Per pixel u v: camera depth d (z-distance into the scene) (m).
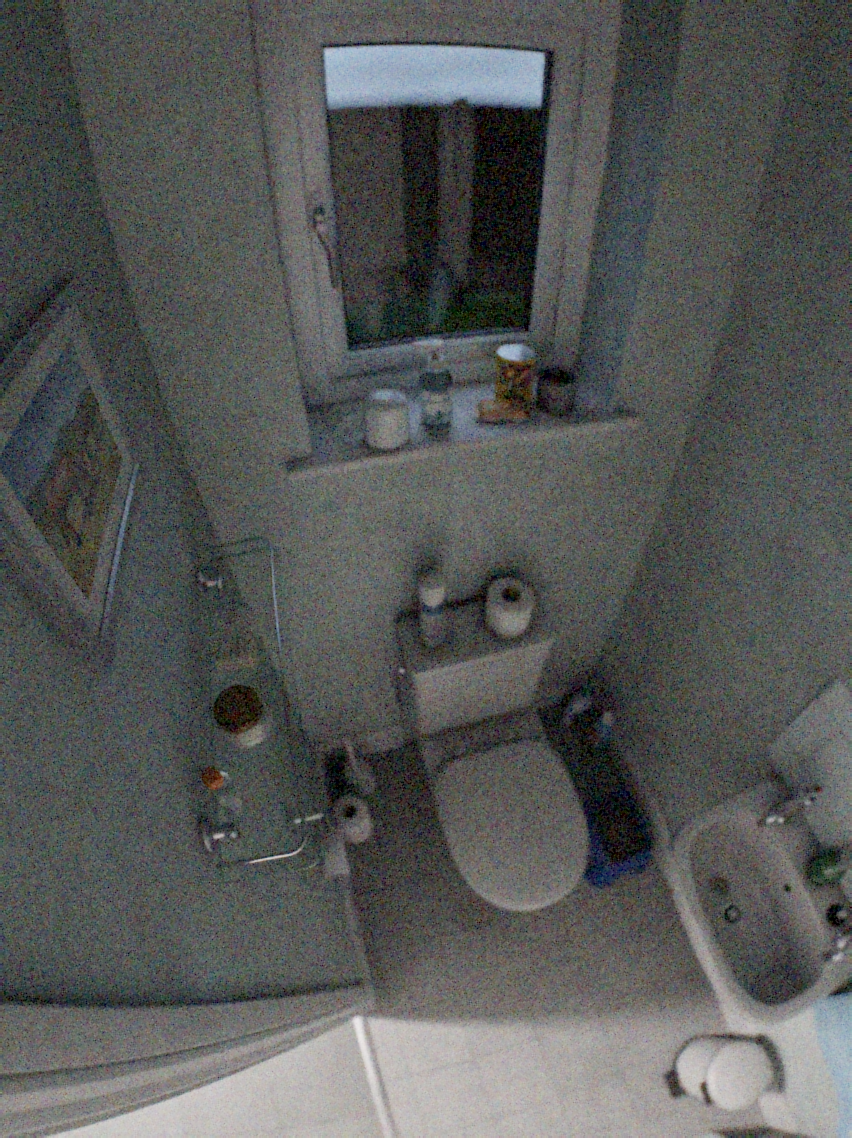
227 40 0.425
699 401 1.073
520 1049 1.244
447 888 1.582
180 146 0.505
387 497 1.049
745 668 1.102
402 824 1.724
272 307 0.708
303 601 1.204
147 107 0.454
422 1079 1.185
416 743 1.926
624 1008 1.310
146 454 0.641
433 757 1.474
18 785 0.257
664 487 1.264
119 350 0.572
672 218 0.747
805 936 0.821
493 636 1.285
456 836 1.282
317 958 0.887
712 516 1.124
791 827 0.929
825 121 0.545
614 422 1.019
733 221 0.767
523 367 0.980
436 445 0.950
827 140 0.559
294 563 1.108
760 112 0.614
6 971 0.185
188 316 0.677
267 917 0.680
